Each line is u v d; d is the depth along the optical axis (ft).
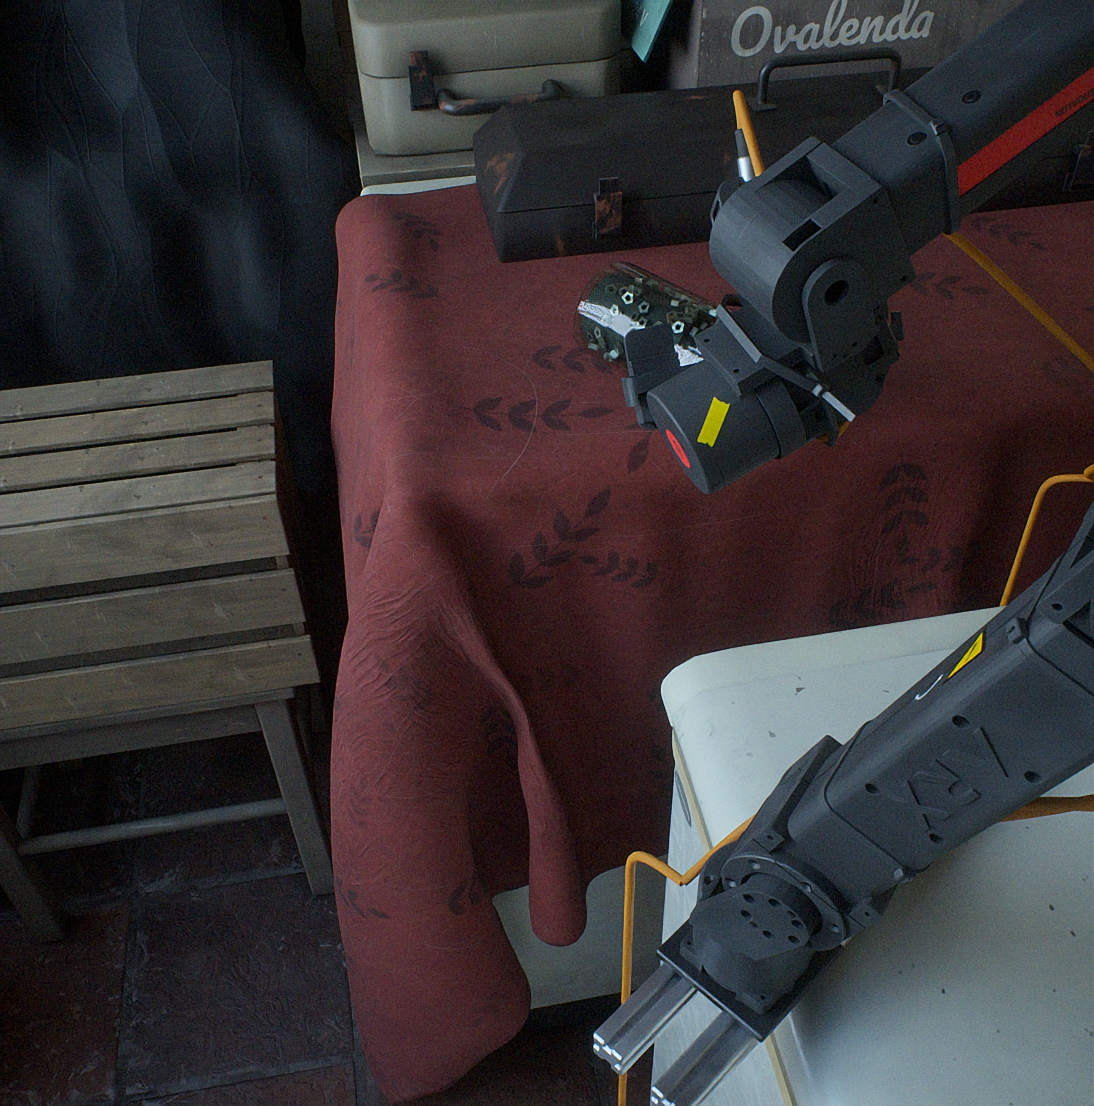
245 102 4.195
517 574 3.148
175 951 5.414
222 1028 5.151
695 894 2.817
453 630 3.112
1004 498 3.320
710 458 1.970
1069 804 1.520
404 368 3.229
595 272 3.635
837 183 1.810
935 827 1.489
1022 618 1.249
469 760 3.534
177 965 5.365
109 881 5.678
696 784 2.536
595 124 3.695
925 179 1.783
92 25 4.199
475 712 3.440
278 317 4.651
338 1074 5.003
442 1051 4.120
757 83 3.907
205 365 4.804
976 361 3.253
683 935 2.101
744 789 2.445
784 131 3.657
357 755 3.349
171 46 4.206
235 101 4.192
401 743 3.285
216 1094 4.948
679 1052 3.381
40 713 4.388
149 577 4.950
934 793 1.452
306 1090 4.956
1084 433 3.201
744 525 3.168
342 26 5.174
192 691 4.458
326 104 6.895
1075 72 1.767
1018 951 2.169
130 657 4.630
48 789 6.066
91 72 4.209
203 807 5.975
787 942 1.759
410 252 3.682
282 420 5.097
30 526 3.837
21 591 4.899
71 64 4.188
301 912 5.549
